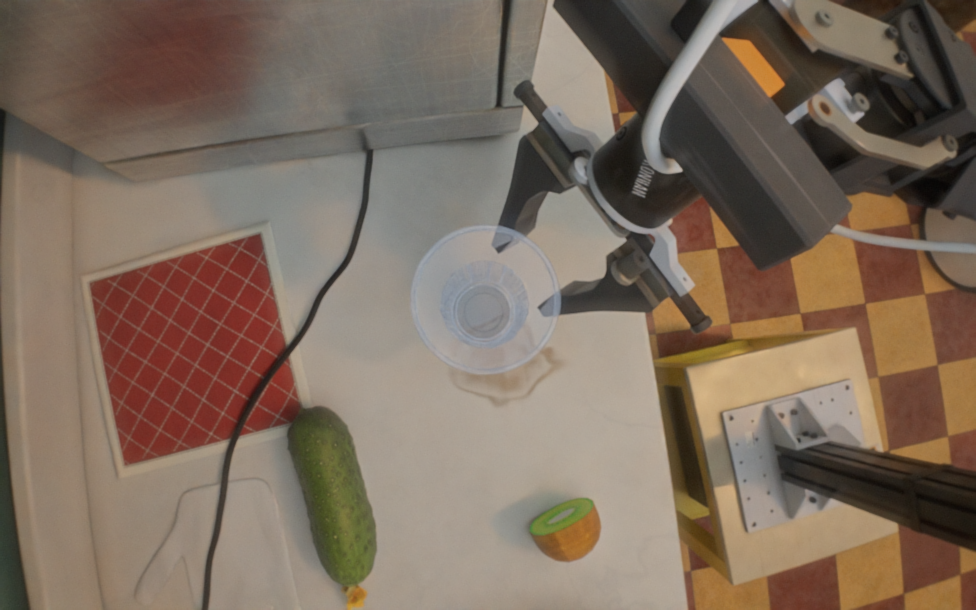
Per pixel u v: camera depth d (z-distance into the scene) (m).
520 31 0.323
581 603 0.442
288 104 0.371
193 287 0.460
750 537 0.864
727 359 0.899
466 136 0.469
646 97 0.188
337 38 0.304
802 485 0.805
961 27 1.087
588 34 0.193
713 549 0.937
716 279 1.398
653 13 0.178
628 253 0.316
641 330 0.472
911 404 1.372
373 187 0.481
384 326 0.466
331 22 0.289
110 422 0.444
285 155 0.456
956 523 0.503
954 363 1.389
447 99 0.397
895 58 0.218
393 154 0.485
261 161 0.461
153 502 0.442
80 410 0.450
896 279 1.413
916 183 0.298
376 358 0.463
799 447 0.807
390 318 0.467
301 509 0.446
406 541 0.445
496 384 0.463
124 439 0.442
